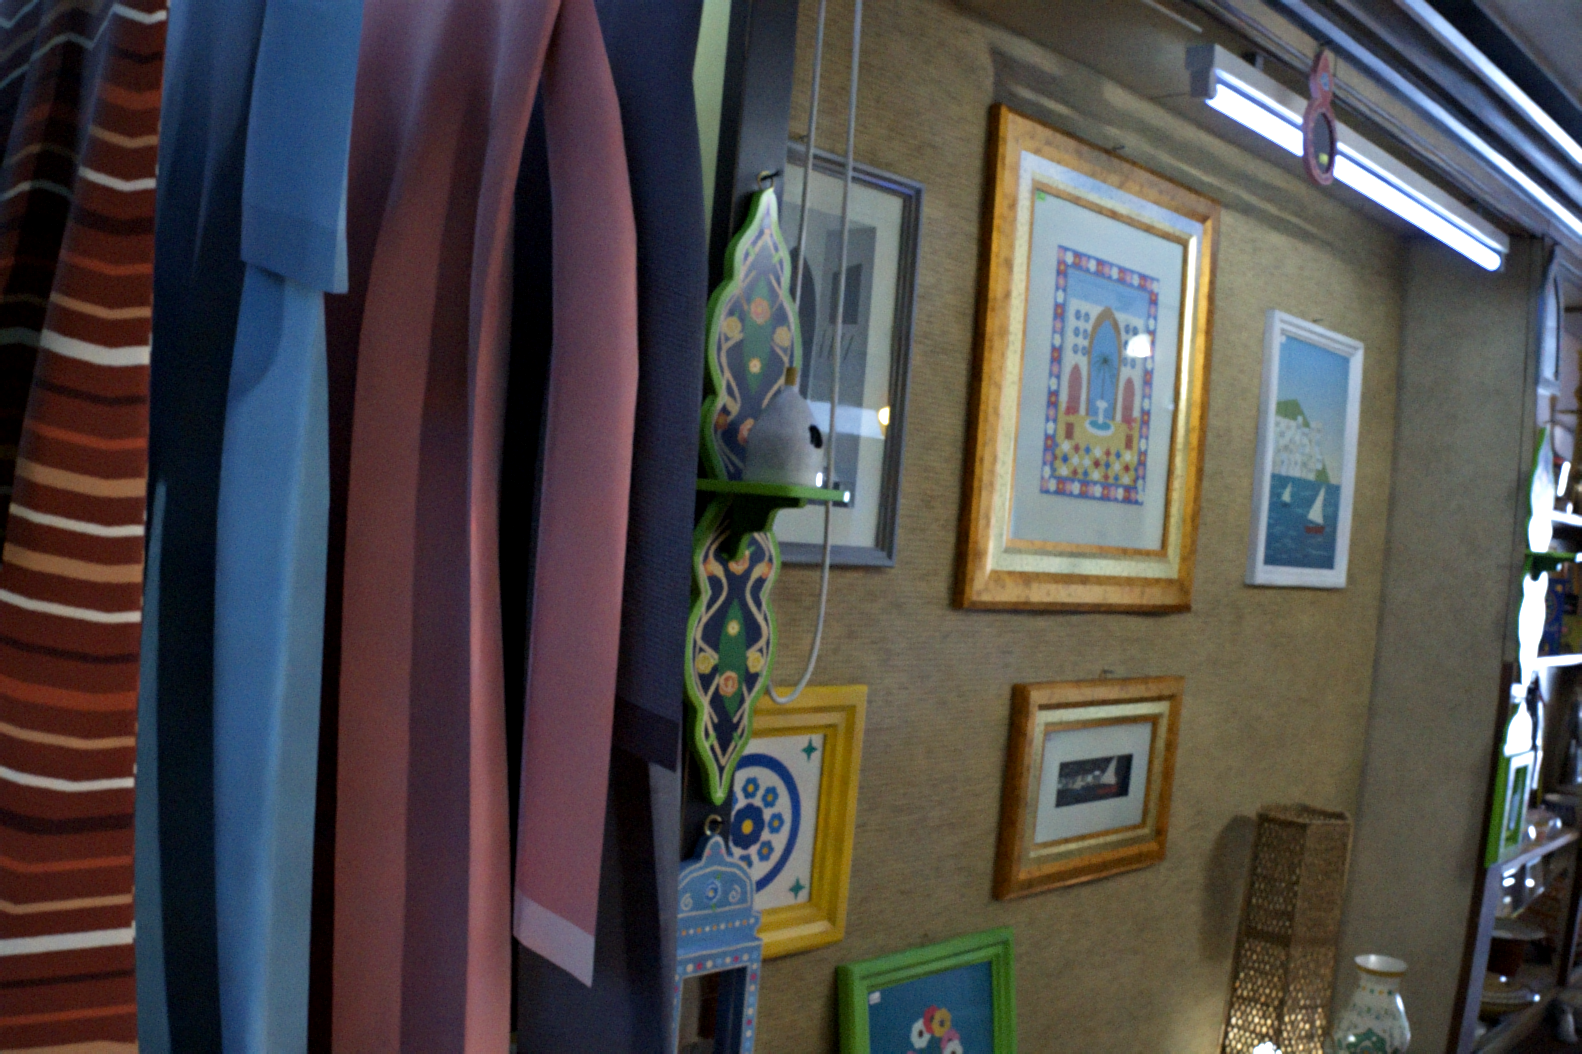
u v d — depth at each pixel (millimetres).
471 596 827
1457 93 2448
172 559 795
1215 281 2371
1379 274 2895
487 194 848
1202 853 2551
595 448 823
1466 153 2383
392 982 890
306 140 661
